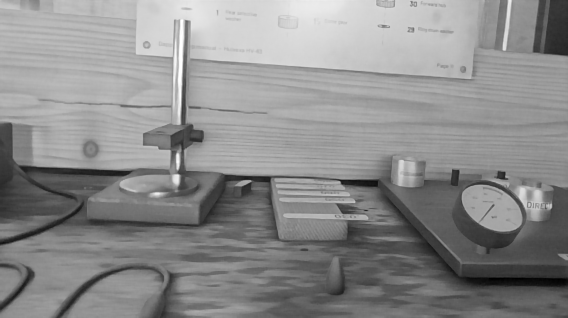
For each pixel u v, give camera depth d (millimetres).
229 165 598
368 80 607
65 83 559
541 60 635
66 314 267
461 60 615
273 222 451
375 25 594
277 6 575
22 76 552
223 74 582
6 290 288
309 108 602
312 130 606
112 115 571
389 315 292
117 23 558
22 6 668
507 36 772
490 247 338
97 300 284
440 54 611
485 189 361
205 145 591
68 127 567
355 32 592
